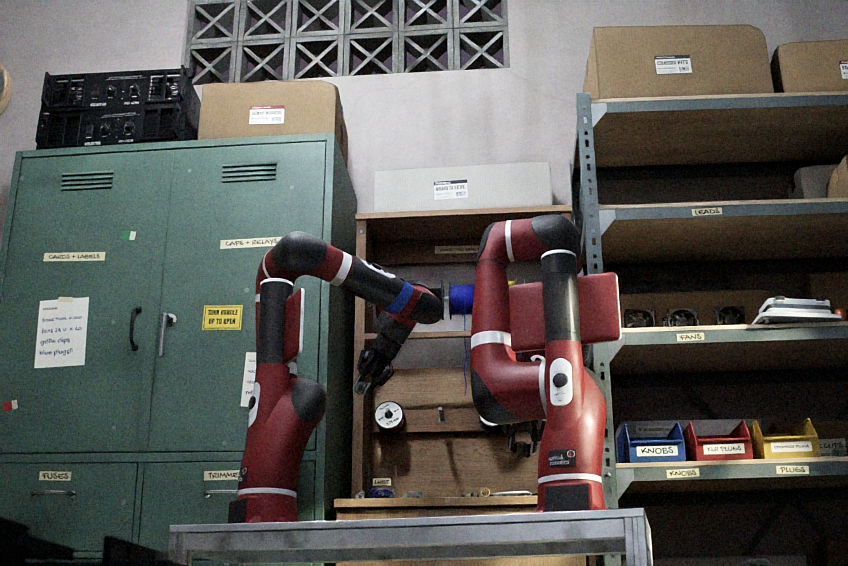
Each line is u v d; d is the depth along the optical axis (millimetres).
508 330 2420
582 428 2163
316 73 3898
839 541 2878
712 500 3101
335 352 3011
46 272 3056
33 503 2813
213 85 3276
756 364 3135
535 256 2510
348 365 3253
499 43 3841
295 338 2379
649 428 3020
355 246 3493
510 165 3341
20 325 3004
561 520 2003
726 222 3049
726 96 3055
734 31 3162
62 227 3103
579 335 2272
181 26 3917
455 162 3598
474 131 3633
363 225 3318
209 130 3219
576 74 3674
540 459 2179
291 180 3080
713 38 3157
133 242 3061
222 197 3083
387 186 3374
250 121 3221
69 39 3952
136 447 2836
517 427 2870
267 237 3023
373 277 2652
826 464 2656
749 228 3090
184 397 2877
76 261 3058
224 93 3263
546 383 2247
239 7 3962
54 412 2899
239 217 3054
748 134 3262
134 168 3149
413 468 3213
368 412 3222
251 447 2340
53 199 3140
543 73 3688
